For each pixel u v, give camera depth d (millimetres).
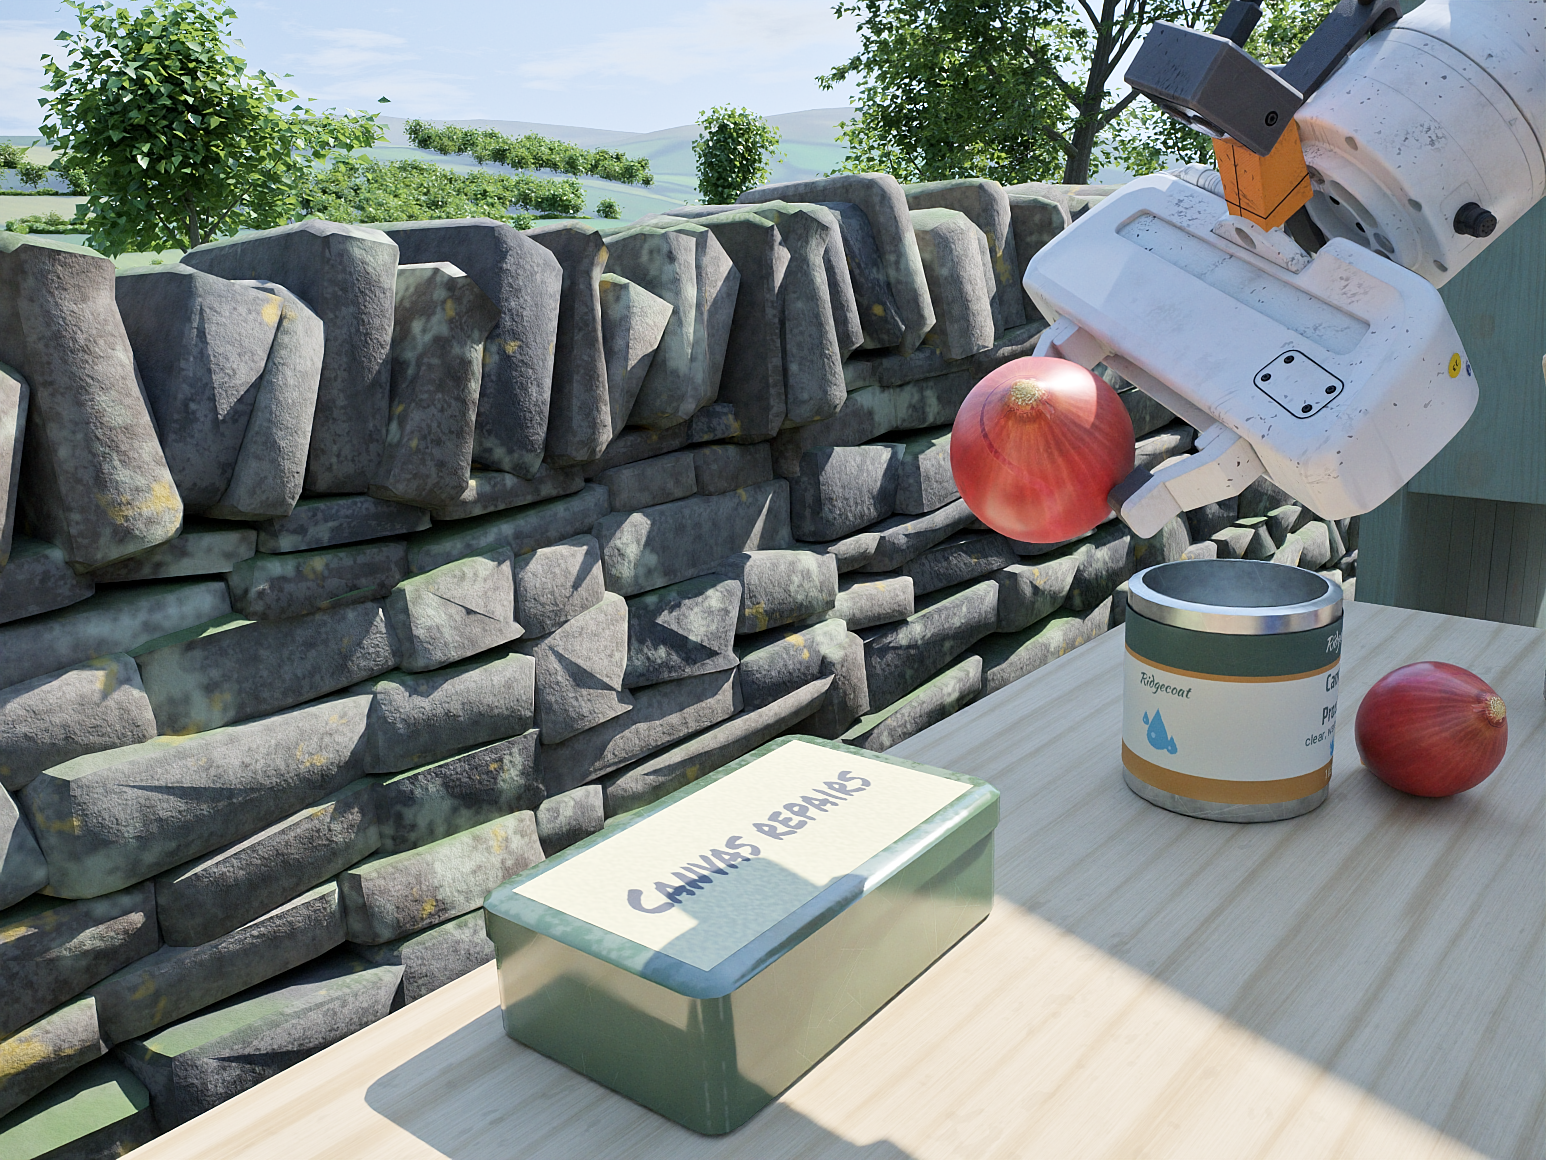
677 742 1497
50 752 981
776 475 1650
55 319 955
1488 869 604
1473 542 1791
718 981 433
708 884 498
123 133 44709
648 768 1449
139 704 1029
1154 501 464
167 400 1027
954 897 553
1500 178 451
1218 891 597
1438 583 1675
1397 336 413
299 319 1072
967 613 1880
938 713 1834
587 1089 477
